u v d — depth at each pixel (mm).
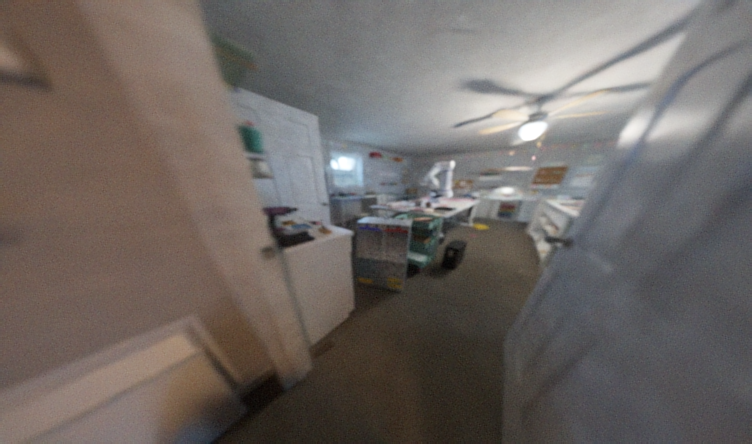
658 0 834
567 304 509
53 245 329
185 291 498
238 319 637
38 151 295
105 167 347
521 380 639
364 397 735
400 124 2575
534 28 986
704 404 189
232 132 378
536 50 1147
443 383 787
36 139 291
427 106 1977
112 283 394
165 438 523
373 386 775
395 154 5094
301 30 1004
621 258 367
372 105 1956
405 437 619
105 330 406
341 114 2212
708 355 200
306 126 1438
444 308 1263
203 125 336
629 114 2181
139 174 380
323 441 609
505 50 1148
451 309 1254
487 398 733
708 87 310
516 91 1652
